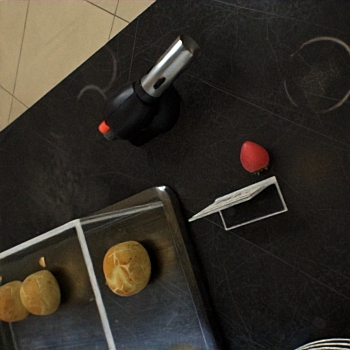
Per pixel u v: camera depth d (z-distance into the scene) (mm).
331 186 376
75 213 611
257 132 415
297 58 383
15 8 2287
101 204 573
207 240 467
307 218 392
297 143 391
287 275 411
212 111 445
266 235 421
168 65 410
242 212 435
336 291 383
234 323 456
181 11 457
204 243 470
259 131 414
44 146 642
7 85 2421
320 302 394
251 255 434
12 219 722
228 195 441
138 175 524
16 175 700
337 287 382
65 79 594
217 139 445
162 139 493
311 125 381
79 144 590
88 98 567
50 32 2124
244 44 414
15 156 696
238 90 423
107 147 554
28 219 691
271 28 396
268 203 416
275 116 402
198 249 476
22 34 2275
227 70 429
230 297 456
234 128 431
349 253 372
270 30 396
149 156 509
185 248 468
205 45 443
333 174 373
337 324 386
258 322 437
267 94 404
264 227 421
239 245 442
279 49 393
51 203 646
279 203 408
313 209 388
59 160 622
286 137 397
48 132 632
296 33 381
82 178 593
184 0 453
